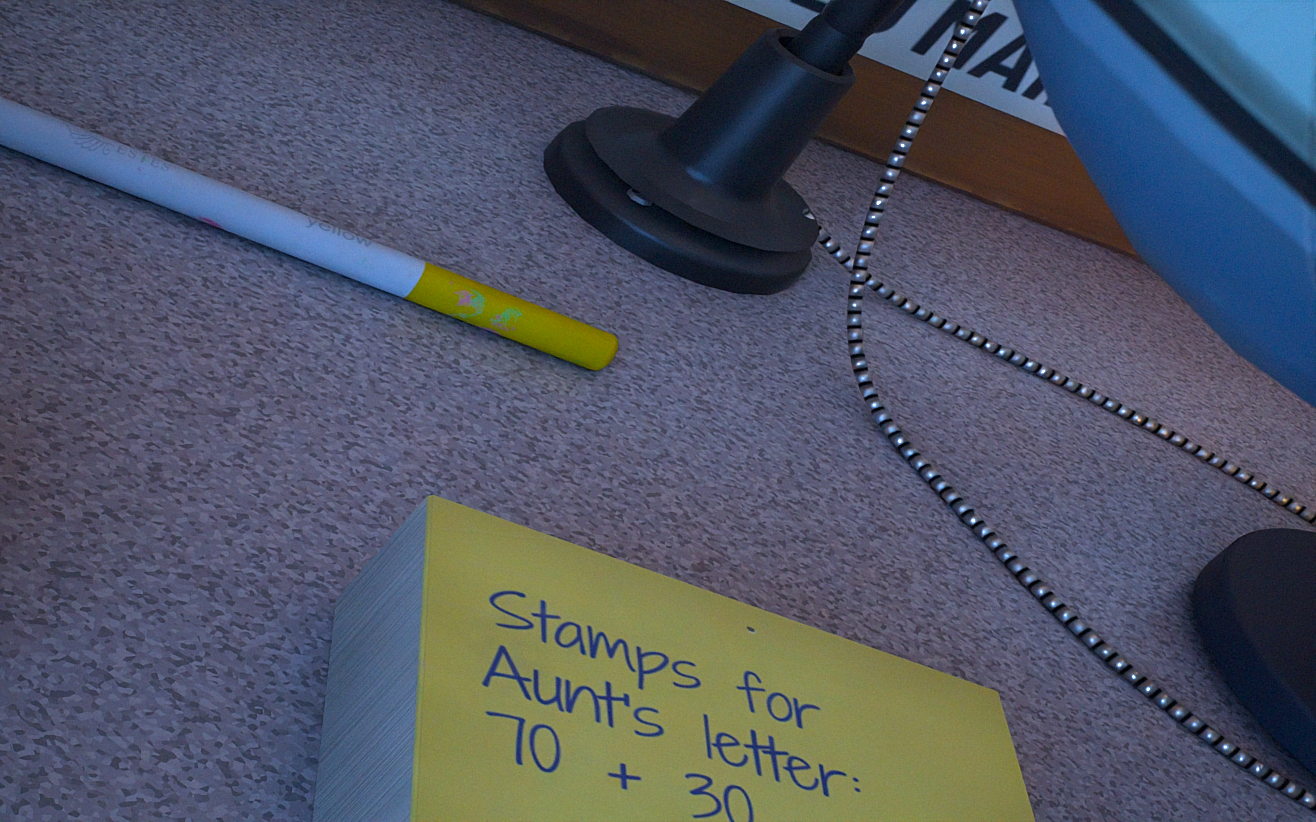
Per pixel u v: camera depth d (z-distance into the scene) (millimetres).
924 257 539
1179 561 469
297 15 476
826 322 480
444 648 280
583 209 462
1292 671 424
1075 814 369
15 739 268
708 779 285
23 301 342
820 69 458
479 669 280
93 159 375
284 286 383
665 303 450
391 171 438
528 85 506
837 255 496
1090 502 471
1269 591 449
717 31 538
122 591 299
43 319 340
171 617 299
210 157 407
